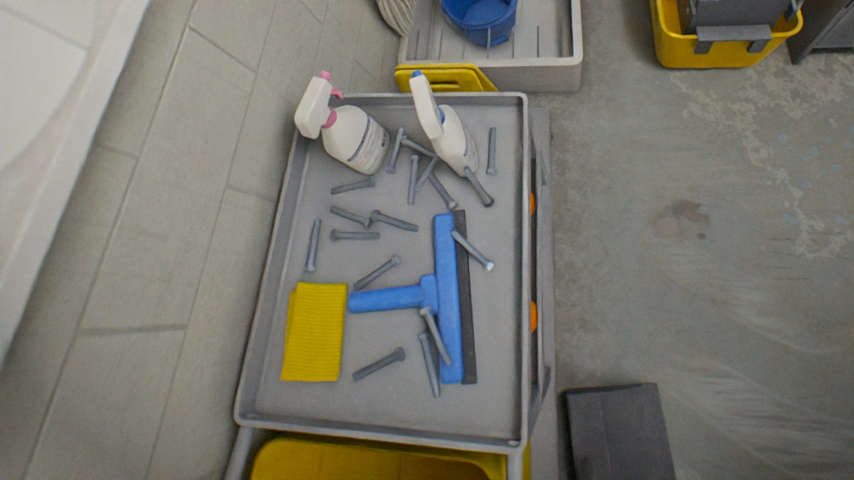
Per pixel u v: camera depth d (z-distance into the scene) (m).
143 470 0.694
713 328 1.494
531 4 2.082
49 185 0.323
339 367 0.860
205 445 0.808
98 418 0.633
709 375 1.444
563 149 1.812
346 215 0.973
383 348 0.868
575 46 1.692
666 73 1.882
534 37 2.008
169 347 0.746
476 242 0.925
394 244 0.946
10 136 0.324
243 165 0.931
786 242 1.567
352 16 1.428
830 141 1.682
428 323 0.839
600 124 1.832
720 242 1.596
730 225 1.613
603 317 1.551
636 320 1.534
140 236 0.705
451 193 0.974
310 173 1.038
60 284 0.593
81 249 0.620
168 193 0.756
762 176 1.666
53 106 0.342
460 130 0.865
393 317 0.889
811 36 1.666
